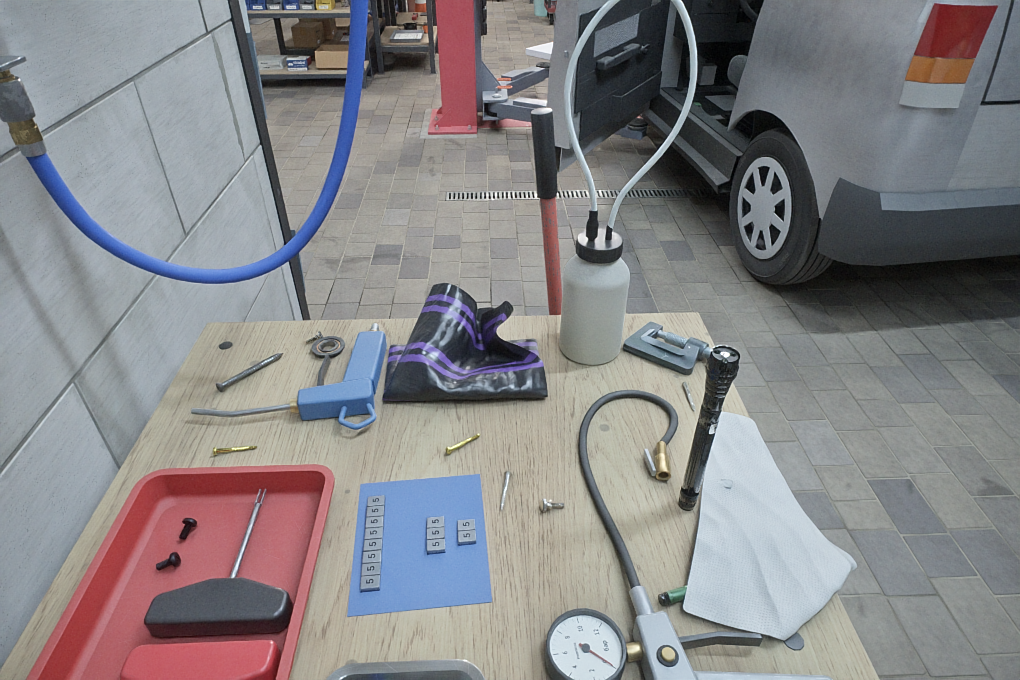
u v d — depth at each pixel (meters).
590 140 2.914
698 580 0.493
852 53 1.841
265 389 0.690
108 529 0.544
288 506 0.562
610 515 0.549
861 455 1.780
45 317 0.573
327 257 2.676
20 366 0.541
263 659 0.429
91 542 0.533
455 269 2.599
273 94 4.589
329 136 3.876
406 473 0.595
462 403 0.673
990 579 1.470
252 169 1.085
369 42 5.178
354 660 0.455
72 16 0.619
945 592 1.444
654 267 2.616
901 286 2.504
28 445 0.547
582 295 0.672
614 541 0.527
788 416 1.906
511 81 4.197
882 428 1.867
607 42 2.623
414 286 2.492
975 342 2.208
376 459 0.609
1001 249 2.013
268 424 0.647
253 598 0.465
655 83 3.158
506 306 0.702
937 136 1.764
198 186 0.883
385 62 5.350
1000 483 1.701
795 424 1.879
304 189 3.239
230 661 0.428
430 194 3.192
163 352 0.778
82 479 0.619
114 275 0.680
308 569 0.480
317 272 2.576
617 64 2.671
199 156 0.888
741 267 2.618
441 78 3.811
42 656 0.426
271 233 1.176
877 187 1.862
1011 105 1.743
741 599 0.482
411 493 0.576
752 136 2.585
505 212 3.029
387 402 0.674
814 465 1.750
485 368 0.692
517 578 0.508
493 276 2.555
